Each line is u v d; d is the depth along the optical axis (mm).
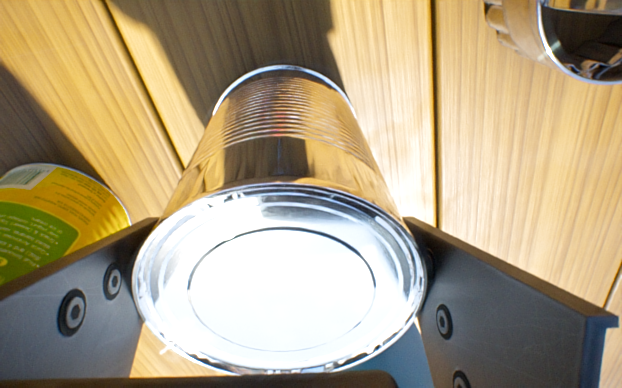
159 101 169
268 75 149
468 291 71
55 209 161
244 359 107
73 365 62
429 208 215
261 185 71
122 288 81
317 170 79
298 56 161
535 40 126
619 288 271
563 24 160
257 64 162
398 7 152
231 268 85
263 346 104
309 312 96
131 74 162
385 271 89
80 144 179
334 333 102
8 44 151
